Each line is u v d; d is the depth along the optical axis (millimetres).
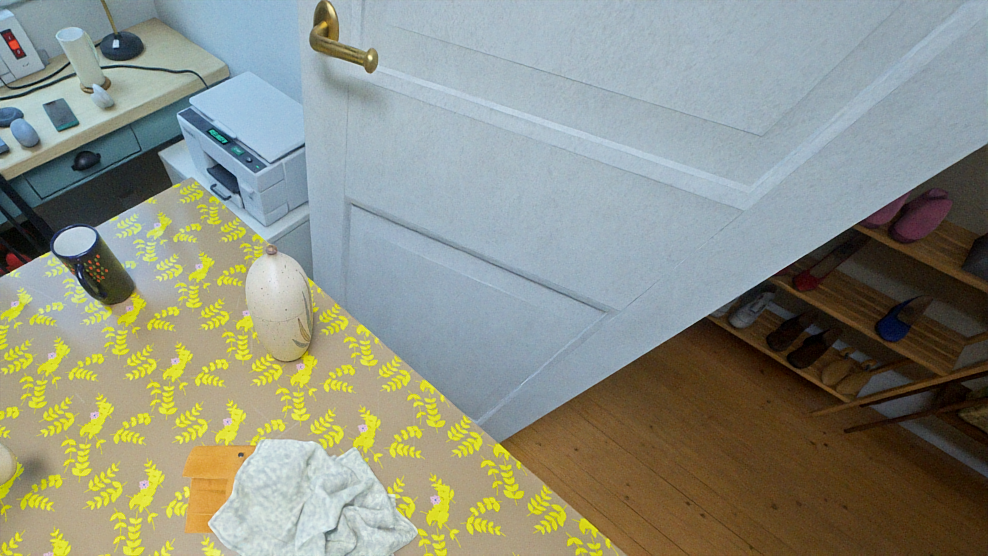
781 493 1277
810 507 1258
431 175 561
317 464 488
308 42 502
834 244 1217
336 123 575
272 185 805
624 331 599
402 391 561
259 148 767
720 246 440
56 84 939
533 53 394
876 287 1211
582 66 383
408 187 598
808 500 1267
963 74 276
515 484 504
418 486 504
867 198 349
